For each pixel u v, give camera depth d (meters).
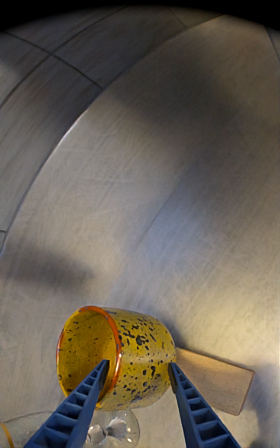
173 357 0.154
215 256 0.181
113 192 0.168
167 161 0.163
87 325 0.165
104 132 0.106
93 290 0.254
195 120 0.121
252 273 0.160
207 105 0.103
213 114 0.116
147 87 0.070
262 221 0.145
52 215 0.152
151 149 0.142
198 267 0.194
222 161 0.155
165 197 0.205
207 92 0.084
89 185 0.148
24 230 0.146
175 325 0.215
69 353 0.167
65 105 0.073
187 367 0.181
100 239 0.206
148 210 0.209
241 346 0.173
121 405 0.139
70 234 0.180
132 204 0.192
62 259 0.196
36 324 0.232
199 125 0.129
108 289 0.269
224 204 0.166
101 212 0.180
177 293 0.211
